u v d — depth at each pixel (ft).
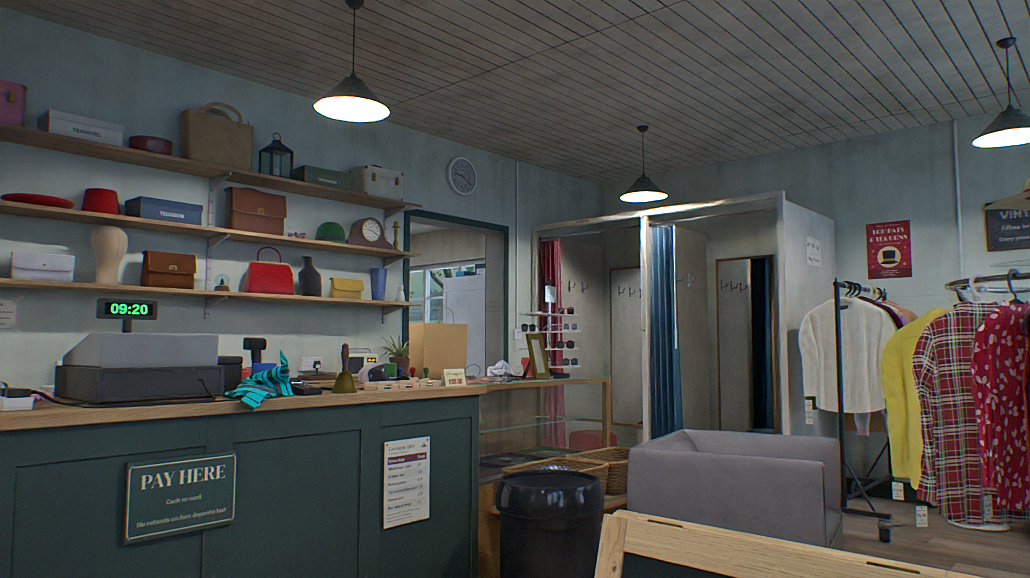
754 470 7.916
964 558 11.914
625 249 21.840
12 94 10.056
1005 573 11.133
